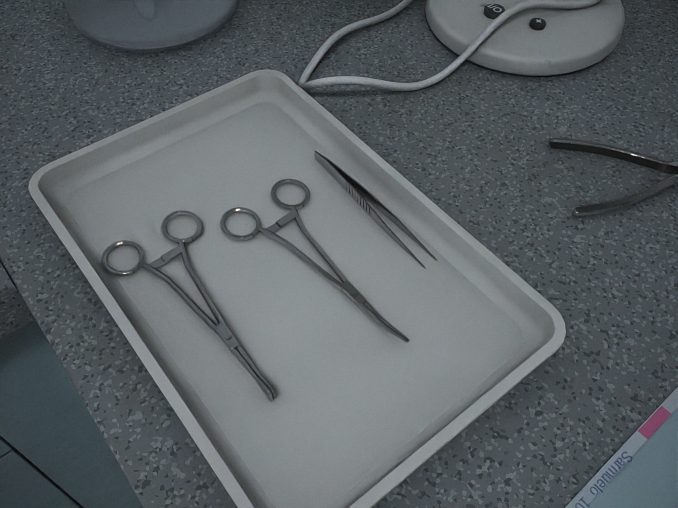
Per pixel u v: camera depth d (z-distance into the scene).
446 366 0.349
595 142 0.454
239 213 0.414
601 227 0.414
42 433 0.545
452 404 0.335
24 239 0.403
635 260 0.398
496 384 0.325
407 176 0.441
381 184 0.425
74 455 0.601
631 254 0.401
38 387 0.501
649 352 0.359
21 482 0.574
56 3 0.562
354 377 0.344
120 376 0.347
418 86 0.491
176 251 0.389
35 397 0.507
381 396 0.338
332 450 0.320
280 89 0.480
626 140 0.464
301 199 0.422
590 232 0.412
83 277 0.386
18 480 0.569
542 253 0.401
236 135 0.460
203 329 0.361
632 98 0.493
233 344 0.347
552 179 0.440
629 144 0.462
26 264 0.391
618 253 0.401
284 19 0.553
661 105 0.488
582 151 0.455
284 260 0.392
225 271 0.386
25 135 0.461
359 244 0.400
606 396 0.343
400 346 0.356
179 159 0.444
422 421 0.330
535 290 0.360
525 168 0.446
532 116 0.480
